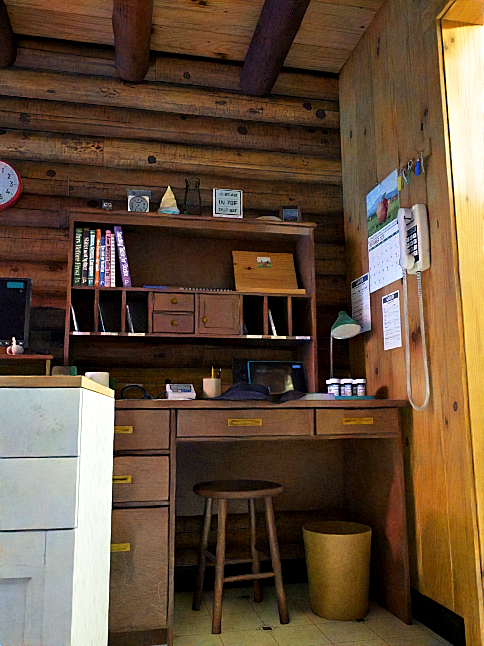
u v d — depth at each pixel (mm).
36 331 2358
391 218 2200
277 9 2177
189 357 2439
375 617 1968
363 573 1973
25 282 2147
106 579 1501
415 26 2065
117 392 2351
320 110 2768
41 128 2498
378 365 2289
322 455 2462
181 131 2603
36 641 964
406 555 1930
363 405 1960
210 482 2111
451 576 1752
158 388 2389
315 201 2685
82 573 1079
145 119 2574
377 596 2114
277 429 1891
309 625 1898
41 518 994
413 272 1963
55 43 2558
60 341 2336
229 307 2268
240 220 2320
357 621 1931
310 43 2590
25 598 973
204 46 2604
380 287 2274
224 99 2673
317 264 2640
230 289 2322
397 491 1982
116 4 2180
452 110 1841
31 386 1031
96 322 2152
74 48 2566
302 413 1918
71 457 1018
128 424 1794
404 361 2078
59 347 2331
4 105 2451
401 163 2111
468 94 1865
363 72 2512
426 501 1905
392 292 2186
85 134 2541
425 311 1942
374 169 2374
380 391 2265
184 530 2315
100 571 1366
